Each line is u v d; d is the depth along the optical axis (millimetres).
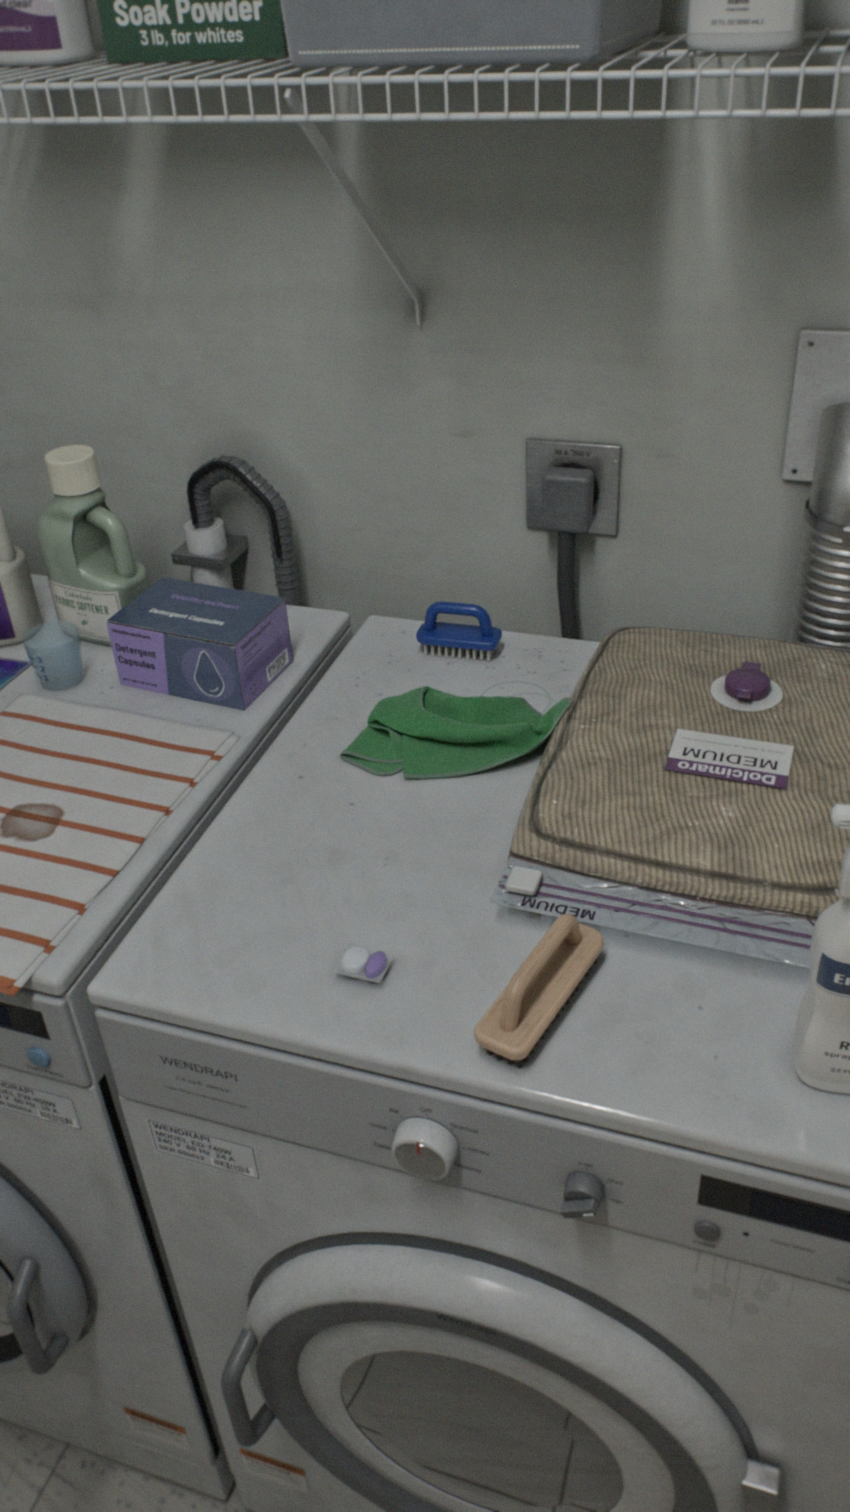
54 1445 1642
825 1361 955
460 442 1482
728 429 1366
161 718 1330
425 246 1362
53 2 1166
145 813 1187
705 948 1000
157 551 1731
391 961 1007
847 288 1244
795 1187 845
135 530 1723
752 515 1413
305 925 1048
